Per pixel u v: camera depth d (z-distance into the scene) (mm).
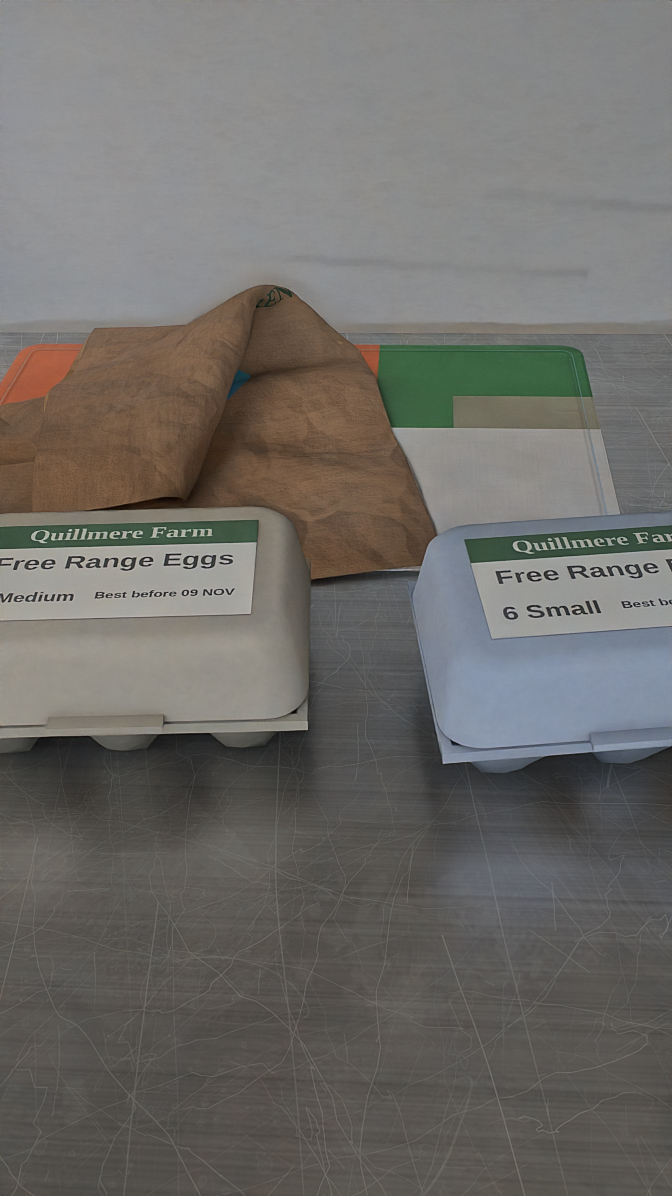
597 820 433
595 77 704
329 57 707
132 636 418
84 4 696
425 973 383
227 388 654
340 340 740
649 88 707
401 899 407
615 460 632
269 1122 344
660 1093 348
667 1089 349
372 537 568
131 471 593
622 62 698
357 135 735
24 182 768
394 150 740
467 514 593
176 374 649
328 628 526
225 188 762
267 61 710
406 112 725
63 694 424
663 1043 361
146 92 726
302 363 724
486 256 781
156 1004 377
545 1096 348
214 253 792
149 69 717
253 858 423
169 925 401
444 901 406
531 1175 330
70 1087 355
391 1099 349
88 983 384
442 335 760
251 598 432
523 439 650
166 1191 329
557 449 640
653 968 382
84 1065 360
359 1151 337
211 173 757
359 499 591
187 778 455
